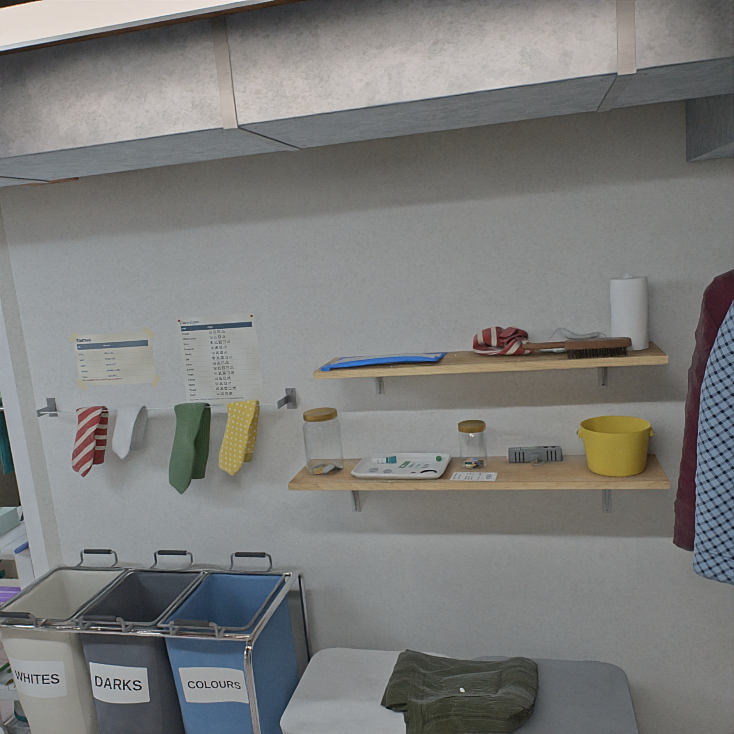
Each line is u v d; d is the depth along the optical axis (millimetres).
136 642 1756
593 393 1767
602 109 1252
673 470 1758
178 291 1975
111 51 1135
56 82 1167
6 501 3989
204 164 1887
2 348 2146
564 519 1846
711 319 1509
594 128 1651
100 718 1800
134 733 1785
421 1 1013
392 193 1787
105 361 2065
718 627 1807
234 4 854
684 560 1794
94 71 1148
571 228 1705
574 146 1668
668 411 1734
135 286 2003
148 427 2081
